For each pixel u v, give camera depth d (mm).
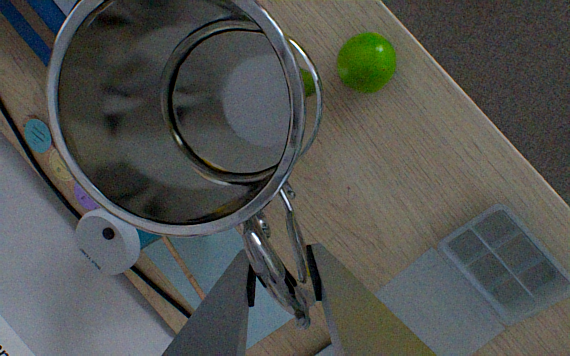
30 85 512
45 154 515
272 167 222
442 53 1042
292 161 118
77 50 123
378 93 376
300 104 114
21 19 435
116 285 544
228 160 224
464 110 356
